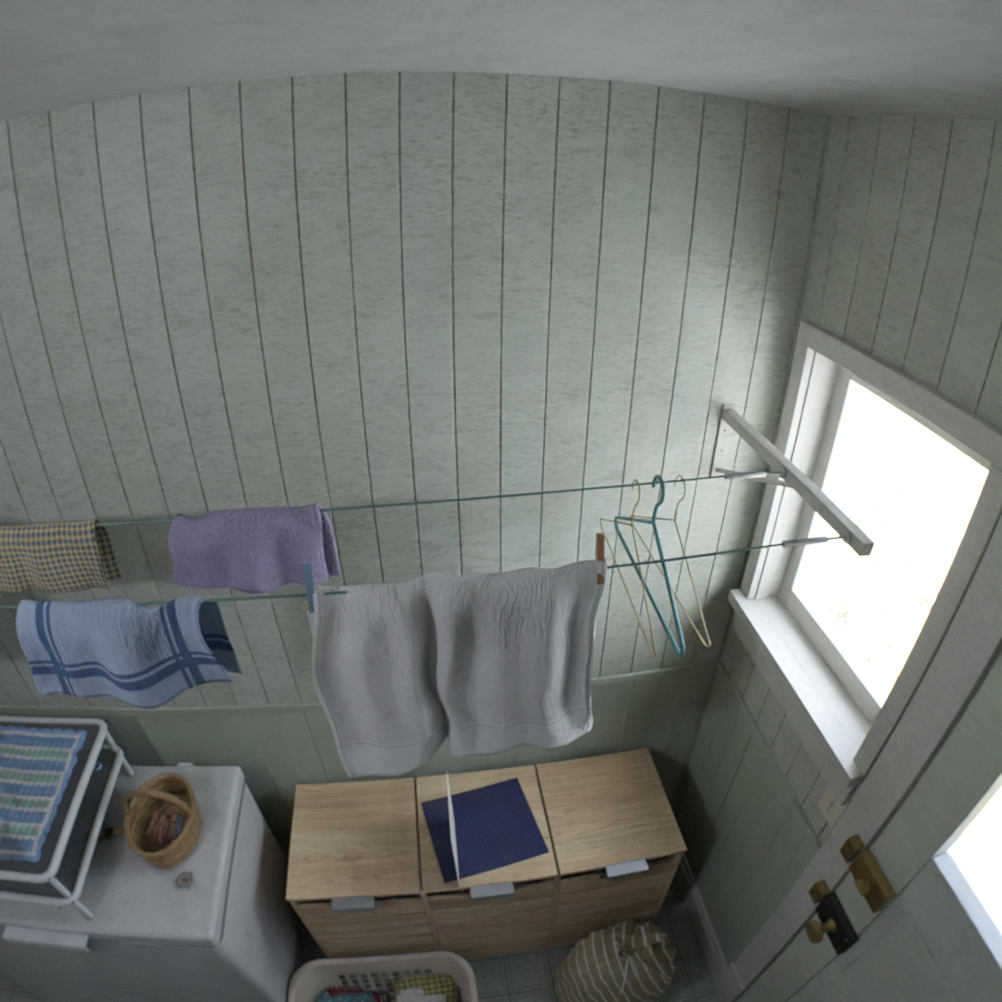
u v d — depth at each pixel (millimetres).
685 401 1280
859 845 1019
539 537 1377
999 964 658
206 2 379
